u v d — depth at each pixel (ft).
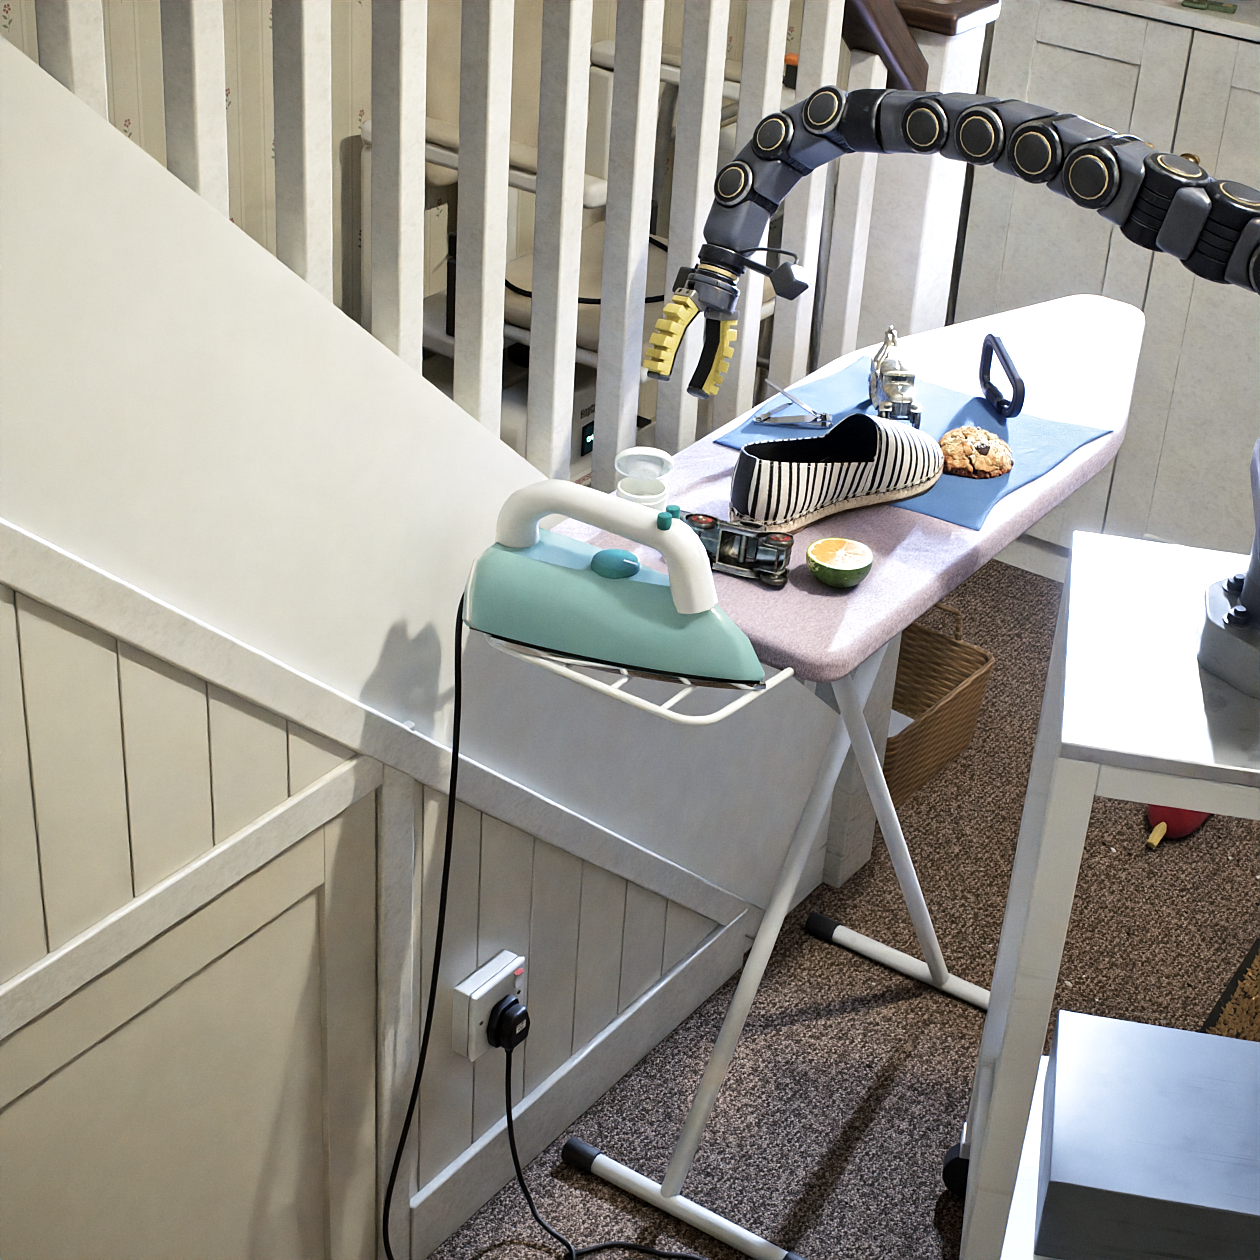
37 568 5.193
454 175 10.425
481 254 6.333
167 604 5.634
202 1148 6.671
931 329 8.826
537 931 7.928
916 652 11.171
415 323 6.165
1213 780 5.984
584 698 7.665
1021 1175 7.509
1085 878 10.217
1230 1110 7.355
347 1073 7.175
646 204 6.950
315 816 6.490
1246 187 5.921
